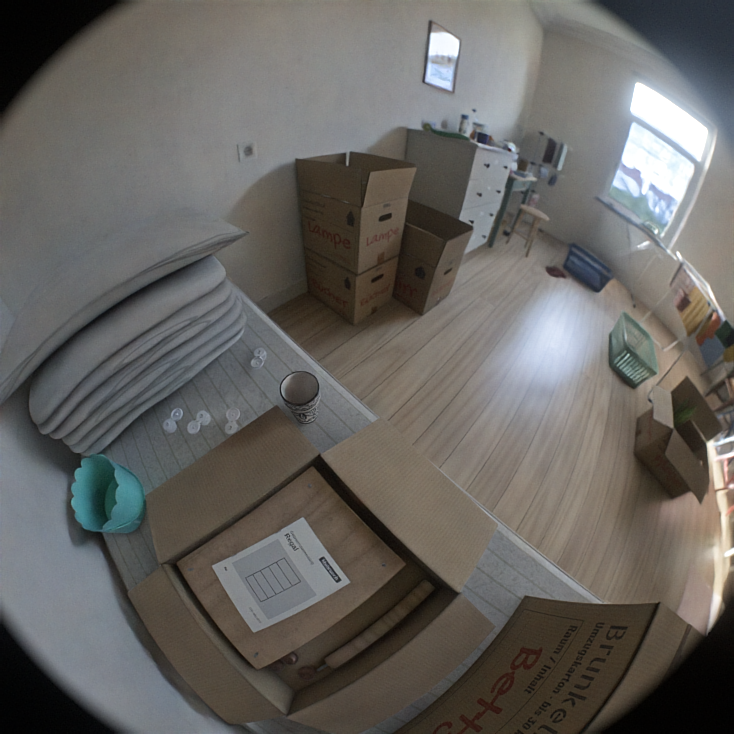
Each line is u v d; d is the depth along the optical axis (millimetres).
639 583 484
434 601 358
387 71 775
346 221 965
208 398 649
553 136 1855
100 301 349
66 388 318
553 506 839
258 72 506
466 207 1342
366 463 494
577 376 1273
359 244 1002
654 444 800
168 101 397
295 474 464
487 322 1483
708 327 707
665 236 1463
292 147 871
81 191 386
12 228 219
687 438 744
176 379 574
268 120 705
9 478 176
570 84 1121
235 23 268
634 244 1830
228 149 698
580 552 690
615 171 1571
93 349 364
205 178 721
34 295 292
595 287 1934
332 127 907
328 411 651
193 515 392
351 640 325
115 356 407
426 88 979
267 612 305
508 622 330
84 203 421
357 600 335
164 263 415
